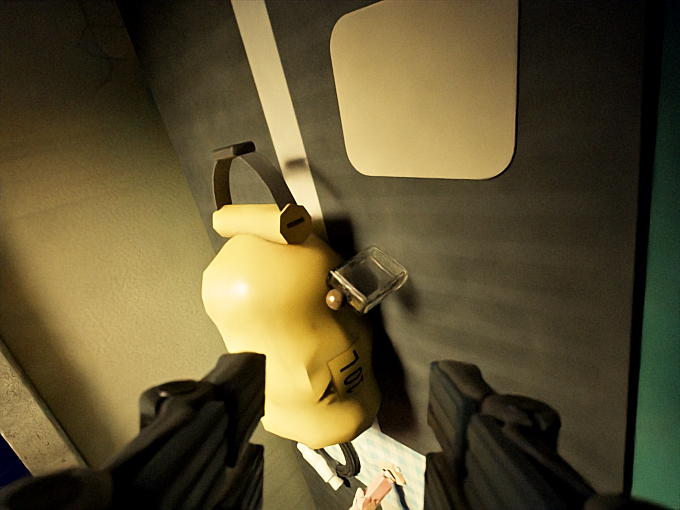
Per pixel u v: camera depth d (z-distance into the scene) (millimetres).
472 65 242
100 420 698
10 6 557
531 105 231
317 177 399
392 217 349
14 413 578
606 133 211
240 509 87
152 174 716
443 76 258
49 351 633
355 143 339
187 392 78
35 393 599
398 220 346
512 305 300
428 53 259
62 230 628
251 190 504
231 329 367
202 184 601
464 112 259
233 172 517
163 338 762
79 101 626
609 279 242
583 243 244
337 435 397
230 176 527
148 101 698
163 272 749
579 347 276
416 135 292
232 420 84
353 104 322
